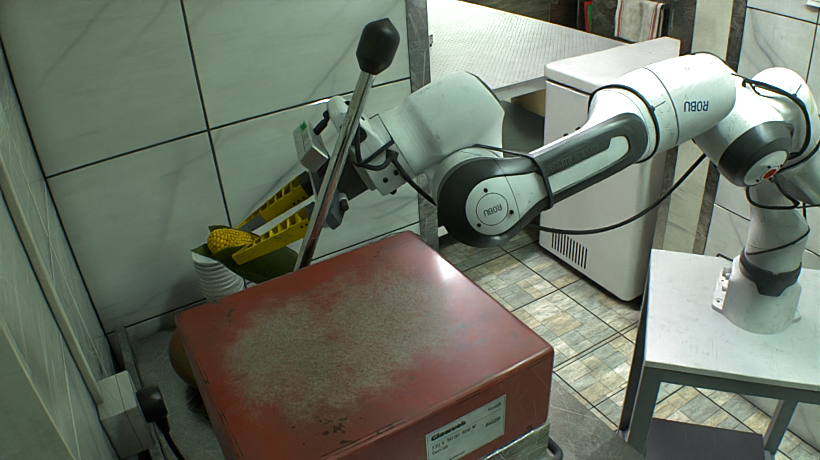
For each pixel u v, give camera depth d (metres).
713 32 1.646
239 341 0.499
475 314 0.510
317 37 0.994
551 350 0.470
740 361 1.109
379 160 0.721
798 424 1.772
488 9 3.654
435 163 0.755
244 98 0.977
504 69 2.615
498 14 3.523
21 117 0.787
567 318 2.382
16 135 0.682
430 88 0.729
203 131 0.967
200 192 1.006
